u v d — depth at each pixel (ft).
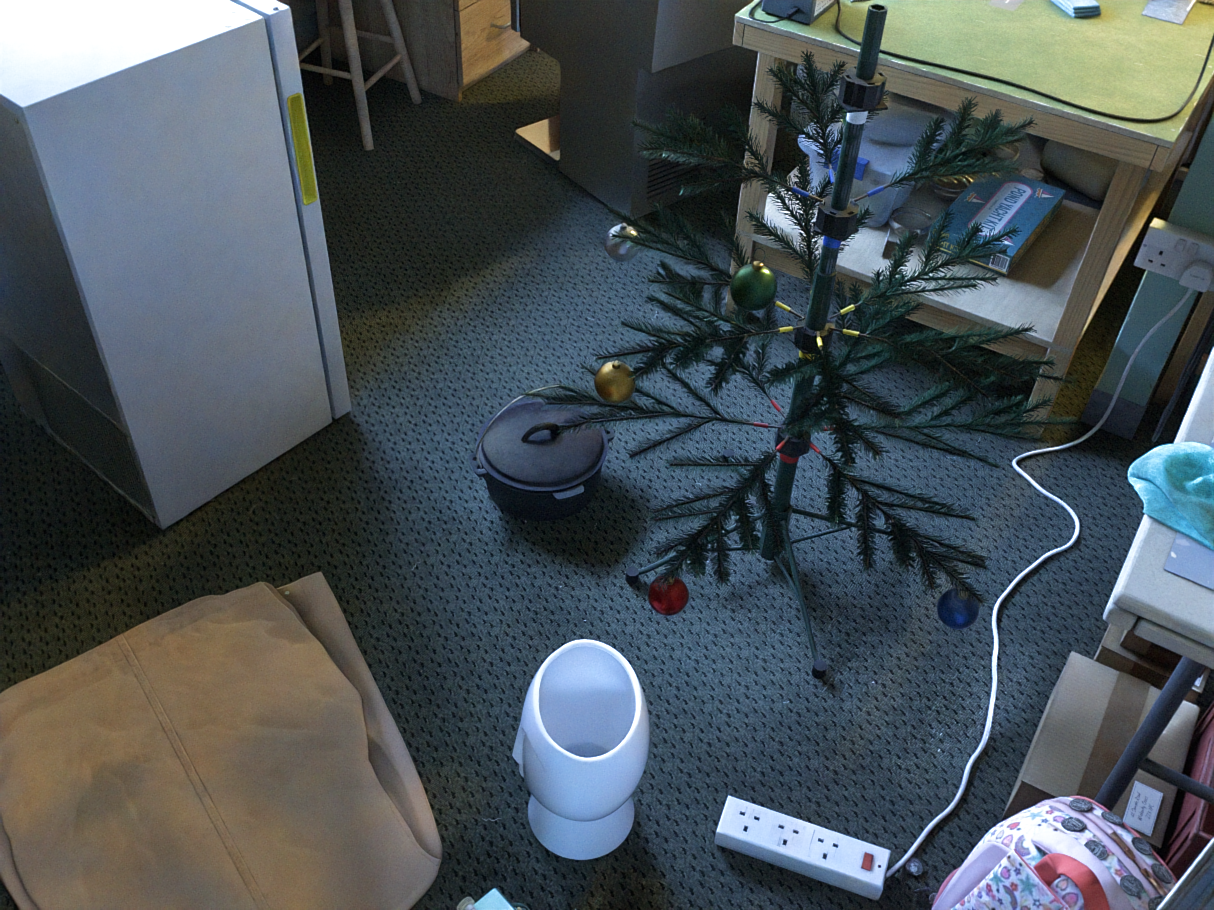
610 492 7.557
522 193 10.066
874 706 6.459
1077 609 7.001
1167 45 7.118
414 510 7.384
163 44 5.692
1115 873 4.333
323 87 11.289
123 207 5.846
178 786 5.933
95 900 5.480
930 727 6.375
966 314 7.796
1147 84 6.737
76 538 7.121
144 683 6.358
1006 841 4.554
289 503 7.389
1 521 7.197
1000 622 6.910
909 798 6.063
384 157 10.408
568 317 8.852
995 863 4.614
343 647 6.576
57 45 5.645
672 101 9.256
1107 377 7.916
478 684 6.470
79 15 5.886
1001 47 7.017
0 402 7.960
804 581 7.081
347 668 6.495
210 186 6.190
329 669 6.436
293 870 5.635
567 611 6.855
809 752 6.237
